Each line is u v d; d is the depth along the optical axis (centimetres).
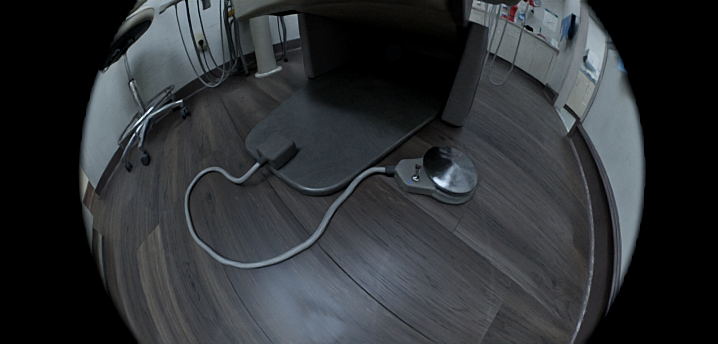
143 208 24.2
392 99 53.9
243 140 43.2
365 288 23.4
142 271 13.0
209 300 17.5
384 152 38.7
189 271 19.6
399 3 20.3
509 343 12.9
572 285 14.8
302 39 52.2
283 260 24.7
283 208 31.4
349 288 23.3
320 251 26.9
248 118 50.2
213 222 27.5
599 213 20.5
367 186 35.5
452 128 50.2
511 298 19.5
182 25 35.8
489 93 78.1
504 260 24.9
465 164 34.5
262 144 33.6
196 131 46.9
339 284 23.7
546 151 49.8
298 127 42.9
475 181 32.4
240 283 21.3
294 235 28.3
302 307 20.7
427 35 49.0
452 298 21.7
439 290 22.9
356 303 21.8
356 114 47.2
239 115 51.7
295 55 101.0
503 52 185.6
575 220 27.8
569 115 125.8
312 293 22.4
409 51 83.6
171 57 44.2
